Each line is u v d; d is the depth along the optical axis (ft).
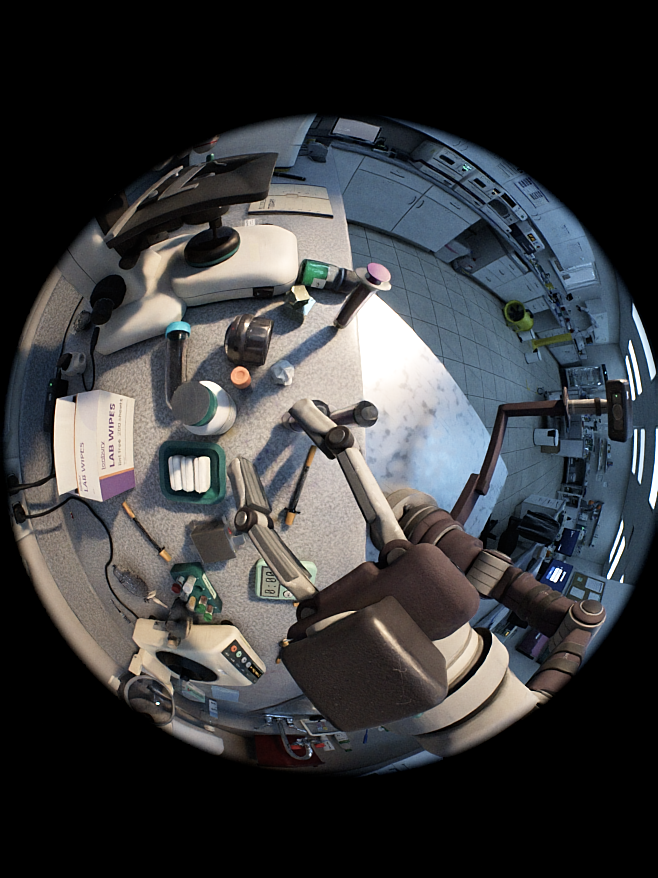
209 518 0.744
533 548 3.297
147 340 0.595
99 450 0.385
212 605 0.669
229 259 0.532
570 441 6.543
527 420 6.908
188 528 0.712
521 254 2.650
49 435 0.319
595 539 6.197
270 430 0.812
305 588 0.201
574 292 3.177
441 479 1.580
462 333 5.145
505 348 6.146
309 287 0.816
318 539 0.898
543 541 2.960
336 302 0.862
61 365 0.249
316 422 0.310
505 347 6.151
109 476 0.438
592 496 7.977
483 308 5.667
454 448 1.613
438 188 1.604
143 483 0.637
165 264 0.460
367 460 1.352
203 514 0.735
